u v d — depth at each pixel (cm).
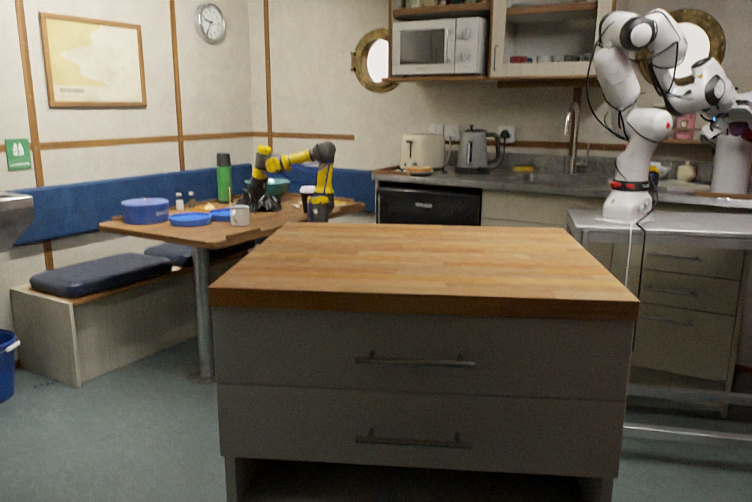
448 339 113.2
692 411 263.2
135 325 309.0
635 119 211.6
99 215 326.5
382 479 139.0
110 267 305.6
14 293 293.4
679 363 262.2
